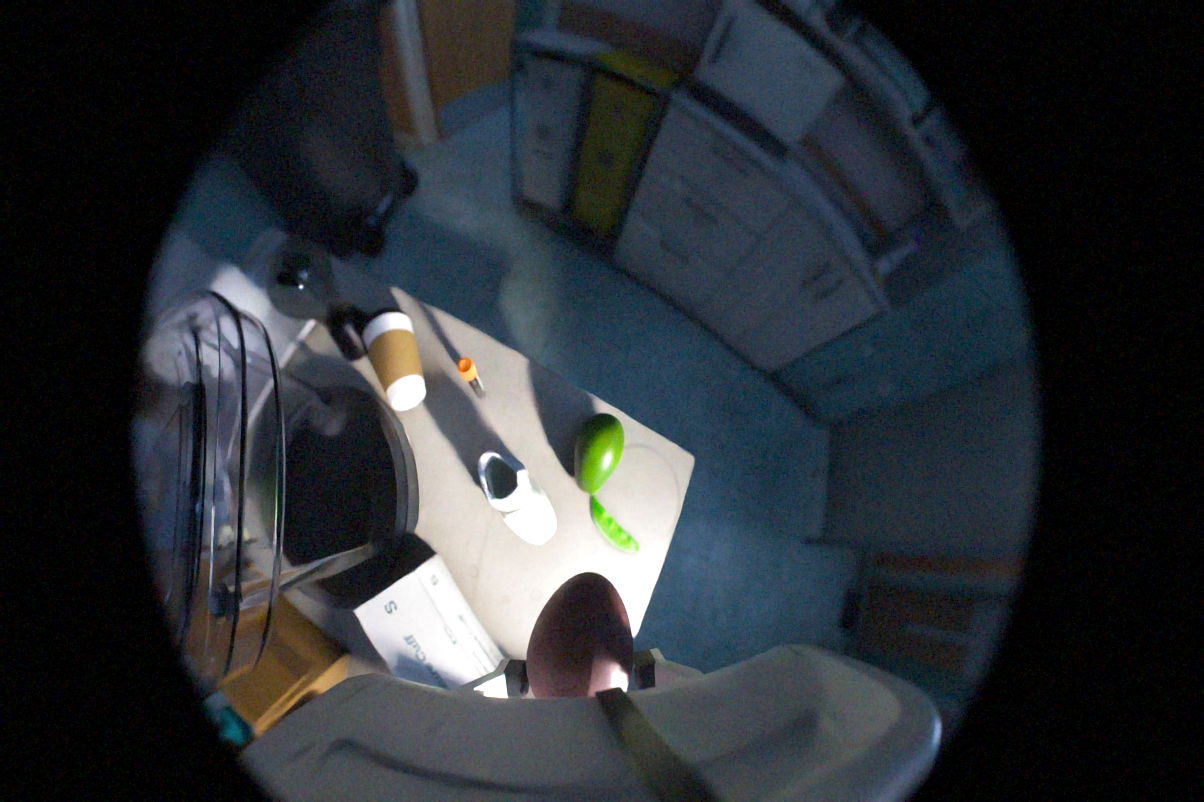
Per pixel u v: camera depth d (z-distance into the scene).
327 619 0.189
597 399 0.325
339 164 0.543
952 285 0.345
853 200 0.628
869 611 1.212
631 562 0.294
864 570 1.421
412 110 0.969
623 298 1.299
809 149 0.594
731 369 1.385
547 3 0.435
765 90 0.374
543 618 0.107
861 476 1.044
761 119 0.453
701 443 1.230
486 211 1.235
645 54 0.572
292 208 0.560
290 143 0.330
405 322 0.244
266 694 0.071
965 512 0.409
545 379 0.315
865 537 0.893
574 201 1.101
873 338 0.757
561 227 1.319
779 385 1.450
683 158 0.657
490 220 1.226
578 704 0.064
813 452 1.462
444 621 0.183
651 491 0.318
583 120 0.801
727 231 0.814
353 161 0.599
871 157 0.443
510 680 0.093
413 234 1.103
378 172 0.840
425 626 0.176
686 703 0.057
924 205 0.394
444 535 0.252
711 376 1.333
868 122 0.352
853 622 1.295
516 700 0.066
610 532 0.289
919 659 0.647
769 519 1.251
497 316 1.118
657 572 0.298
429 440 0.268
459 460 0.273
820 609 1.239
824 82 0.259
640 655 0.106
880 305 0.620
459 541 0.255
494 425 0.290
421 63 0.740
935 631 0.625
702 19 0.377
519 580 0.262
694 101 0.483
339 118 0.422
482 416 0.289
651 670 0.096
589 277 1.279
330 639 0.181
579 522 0.290
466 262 1.139
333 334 0.214
